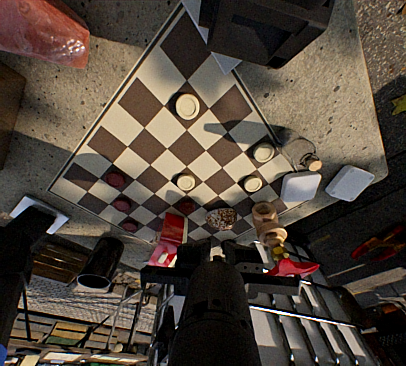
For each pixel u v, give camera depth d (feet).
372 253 6.321
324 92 0.824
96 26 0.659
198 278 0.481
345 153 1.032
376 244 5.603
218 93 0.812
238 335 0.313
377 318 5.019
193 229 1.426
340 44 0.715
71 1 0.617
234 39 0.369
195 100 0.797
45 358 4.117
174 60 0.730
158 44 0.696
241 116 0.880
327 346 2.800
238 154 1.013
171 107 0.843
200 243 0.668
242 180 1.131
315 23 0.291
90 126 0.889
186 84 0.785
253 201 1.251
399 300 9.473
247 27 0.345
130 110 0.846
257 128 0.921
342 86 0.811
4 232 0.976
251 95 0.822
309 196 1.160
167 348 1.172
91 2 0.620
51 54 0.536
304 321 2.970
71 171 1.049
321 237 5.607
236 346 0.291
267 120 0.898
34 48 0.512
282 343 2.469
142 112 0.854
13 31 0.493
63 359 4.260
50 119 0.862
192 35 0.683
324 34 0.694
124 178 1.084
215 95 0.817
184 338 0.316
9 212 1.246
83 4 0.623
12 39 0.497
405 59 2.720
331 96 0.836
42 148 0.954
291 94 0.825
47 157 0.989
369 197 4.559
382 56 2.687
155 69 0.747
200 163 1.042
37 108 0.829
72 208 1.241
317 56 0.737
